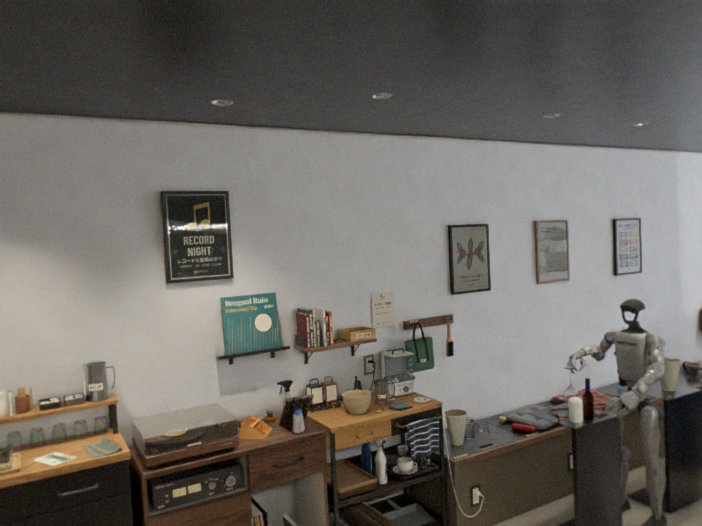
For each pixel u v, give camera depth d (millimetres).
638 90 2755
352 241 3480
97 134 2759
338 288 3436
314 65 2107
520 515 3561
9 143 2577
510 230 4142
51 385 2675
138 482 2577
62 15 1552
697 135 4297
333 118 3049
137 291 2861
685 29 1915
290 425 3015
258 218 3175
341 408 3272
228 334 3064
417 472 3306
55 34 1684
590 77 2471
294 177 3281
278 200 3234
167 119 2876
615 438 3202
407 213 3682
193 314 3002
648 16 1777
